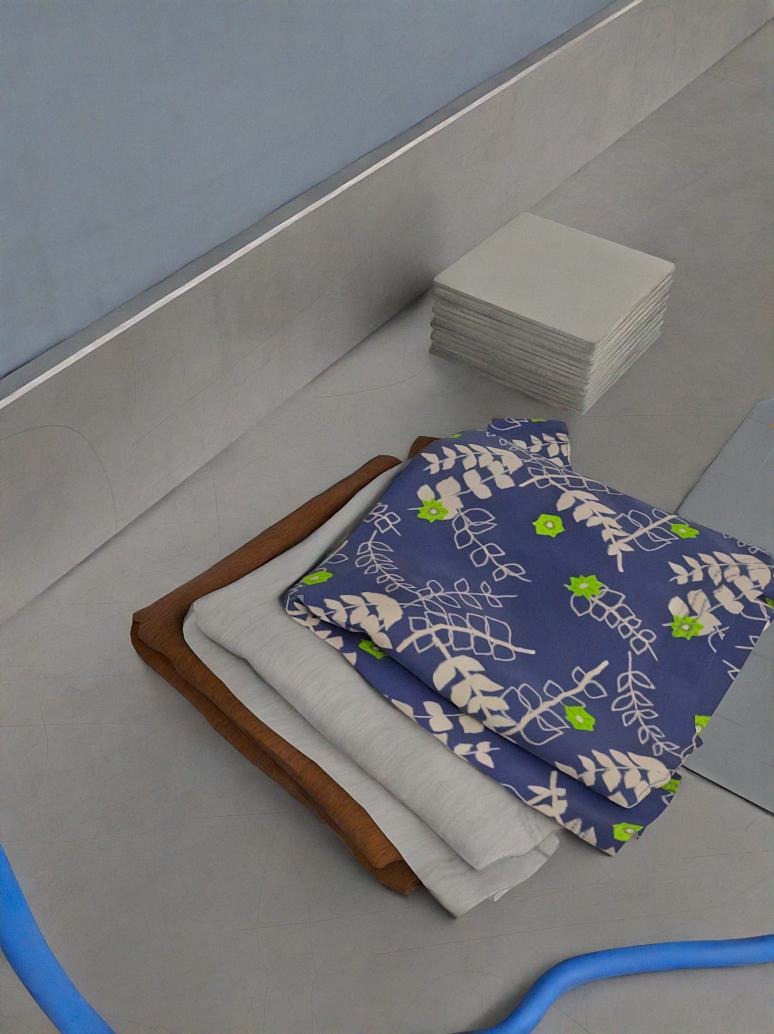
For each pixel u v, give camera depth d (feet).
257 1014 1.402
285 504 2.086
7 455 1.702
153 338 1.876
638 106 3.266
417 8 2.250
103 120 1.684
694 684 1.739
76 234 1.731
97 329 1.795
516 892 1.529
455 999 1.421
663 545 1.920
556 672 1.732
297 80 2.027
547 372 2.282
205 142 1.890
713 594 1.854
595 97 2.984
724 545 1.946
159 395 1.951
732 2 3.575
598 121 3.066
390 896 1.521
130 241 1.837
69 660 1.805
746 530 2.054
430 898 1.520
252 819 1.602
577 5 2.833
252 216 2.078
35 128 1.585
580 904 1.519
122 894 1.514
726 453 2.213
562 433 2.247
